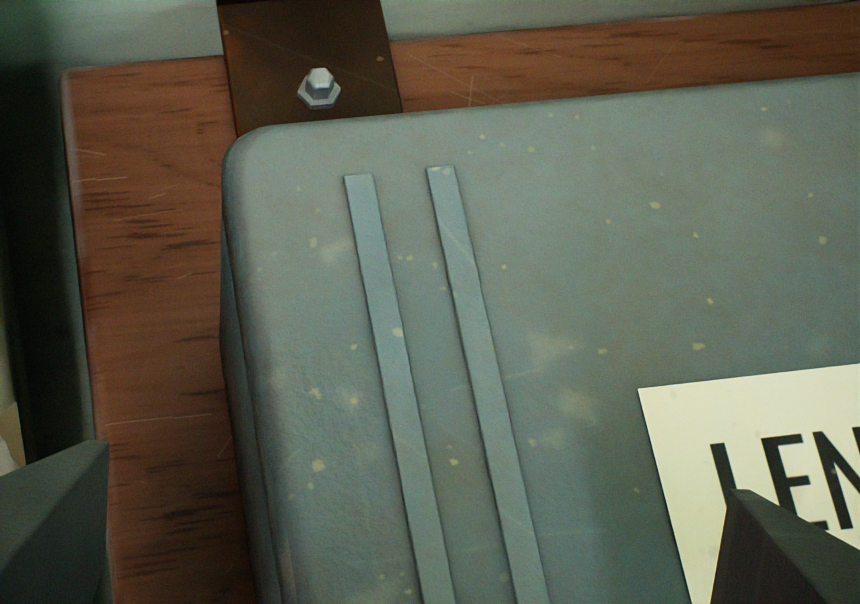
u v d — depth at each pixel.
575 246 0.361
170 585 0.396
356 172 0.365
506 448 0.340
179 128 0.448
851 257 0.365
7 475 0.150
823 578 0.143
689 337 0.354
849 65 0.472
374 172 0.365
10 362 0.433
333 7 0.464
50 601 0.146
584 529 0.334
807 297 0.360
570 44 0.468
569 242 0.362
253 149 0.366
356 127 0.370
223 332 0.403
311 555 0.328
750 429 0.346
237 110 0.448
